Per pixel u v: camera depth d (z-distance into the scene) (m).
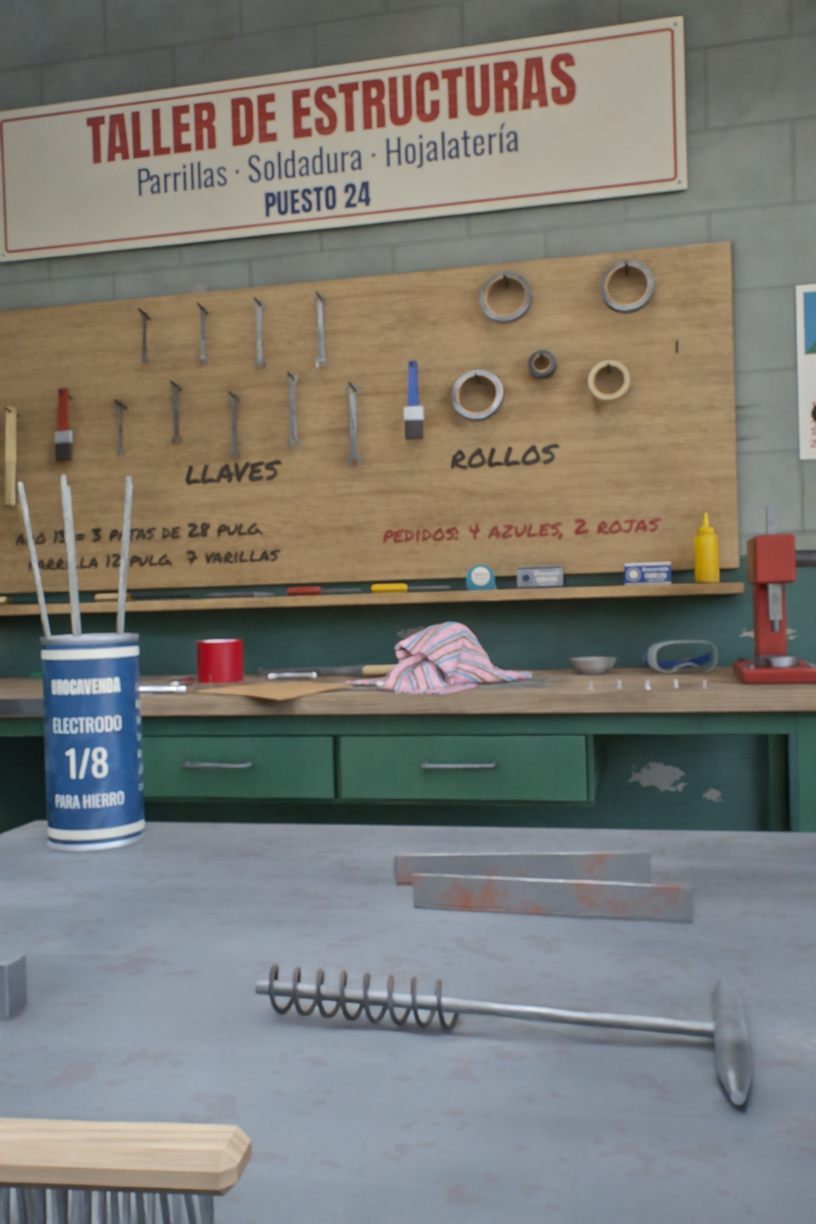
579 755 2.213
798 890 0.842
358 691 2.360
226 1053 0.572
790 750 2.755
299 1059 0.562
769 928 0.751
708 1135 0.472
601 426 2.820
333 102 2.964
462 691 2.282
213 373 3.046
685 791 2.812
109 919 0.821
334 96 2.963
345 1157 0.463
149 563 3.098
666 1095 0.510
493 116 2.872
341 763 2.321
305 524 2.997
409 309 2.923
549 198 2.845
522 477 2.867
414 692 2.265
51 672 1.057
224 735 2.396
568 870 0.877
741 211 2.756
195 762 2.393
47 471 3.162
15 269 3.193
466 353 2.892
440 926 0.778
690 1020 0.564
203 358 3.008
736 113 2.754
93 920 0.820
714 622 2.789
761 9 2.736
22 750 3.219
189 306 3.058
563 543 2.847
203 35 3.054
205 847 1.050
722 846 0.990
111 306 3.108
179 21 3.068
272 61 3.012
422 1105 0.507
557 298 2.838
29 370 3.168
